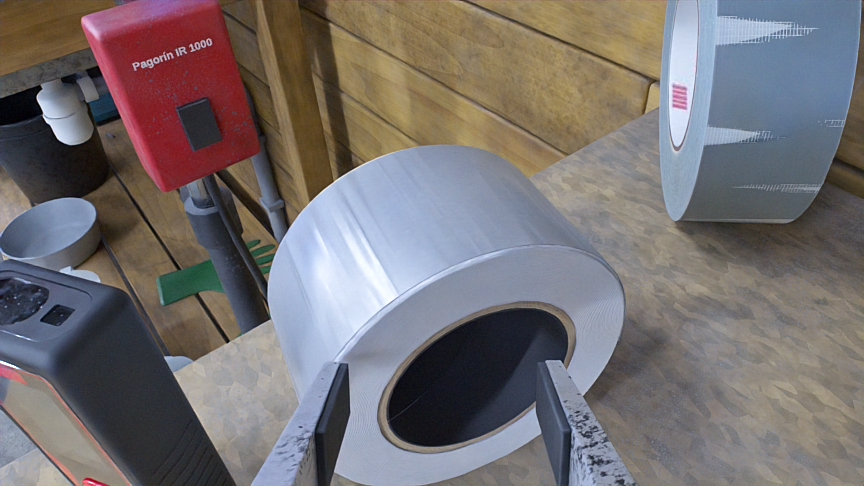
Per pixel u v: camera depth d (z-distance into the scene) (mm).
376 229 168
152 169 426
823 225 311
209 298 1227
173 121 416
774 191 246
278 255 192
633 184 343
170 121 414
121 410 142
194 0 394
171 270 1292
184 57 398
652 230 314
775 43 215
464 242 158
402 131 744
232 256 562
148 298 1234
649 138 376
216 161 452
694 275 289
